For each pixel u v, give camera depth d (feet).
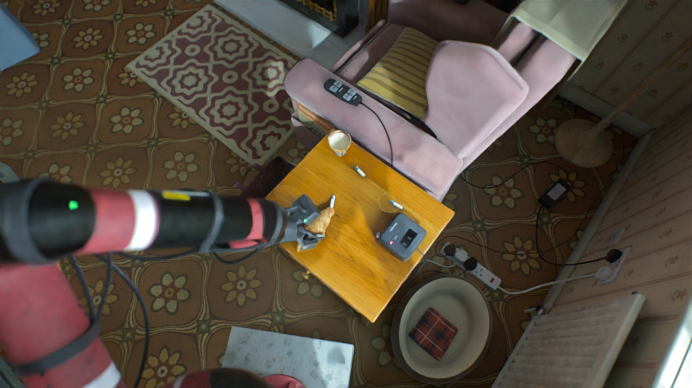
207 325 5.306
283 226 2.568
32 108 6.871
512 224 5.833
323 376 3.115
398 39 4.972
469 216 5.897
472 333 5.071
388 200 3.831
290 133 6.534
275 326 5.286
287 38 7.239
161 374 5.063
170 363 5.116
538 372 3.723
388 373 5.024
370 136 4.137
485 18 4.750
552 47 2.750
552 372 3.474
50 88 7.049
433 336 5.085
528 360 4.105
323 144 4.109
